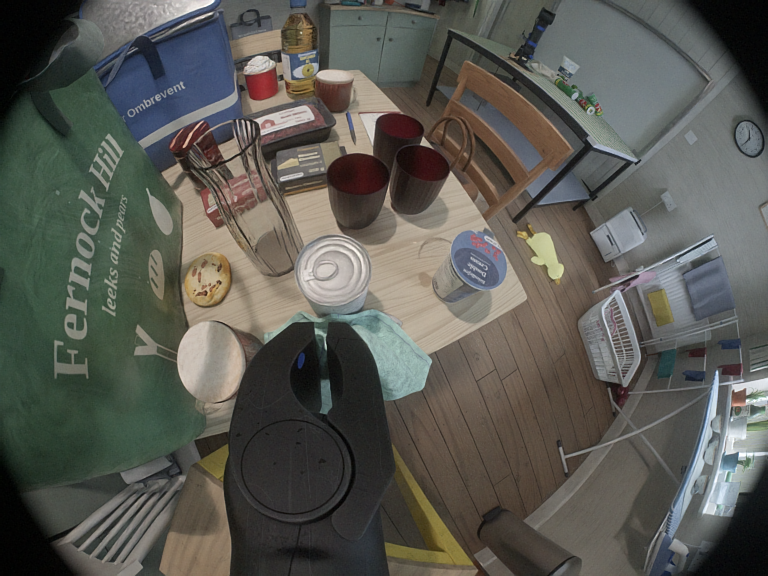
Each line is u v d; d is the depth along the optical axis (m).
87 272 0.098
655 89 0.467
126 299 0.148
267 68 0.370
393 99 1.715
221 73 0.243
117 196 0.143
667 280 1.009
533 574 0.336
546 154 0.431
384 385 0.241
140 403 0.127
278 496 0.051
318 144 0.362
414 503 0.409
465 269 0.245
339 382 0.123
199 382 0.178
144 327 0.168
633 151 0.879
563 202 1.318
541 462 0.938
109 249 0.130
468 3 1.338
